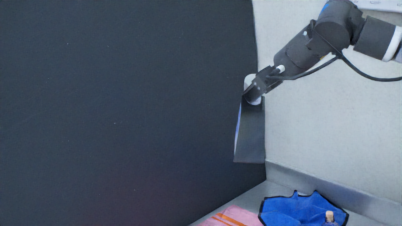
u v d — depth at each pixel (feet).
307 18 4.453
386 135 4.284
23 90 3.627
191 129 4.623
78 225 4.100
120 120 4.156
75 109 3.897
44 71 3.694
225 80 4.761
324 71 4.505
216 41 4.610
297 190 5.085
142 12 4.093
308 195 4.971
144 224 4.500
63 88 3.807
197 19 4.436
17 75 3.582
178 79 4.432
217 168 4.907
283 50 3.301
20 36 3.544
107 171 4.171
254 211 4.864
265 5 4.719
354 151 4.553
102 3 3.870
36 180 3.812
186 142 4.616
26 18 3.546
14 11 3.488
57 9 3.667
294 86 4.784
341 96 4.466
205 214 4.924
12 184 3.706
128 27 4.042
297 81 4.742
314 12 4.386
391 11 3.701
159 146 4.442
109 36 3.956
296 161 5.061
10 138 3.635
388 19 3.954
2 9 3.439
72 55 3.801
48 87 3.735
